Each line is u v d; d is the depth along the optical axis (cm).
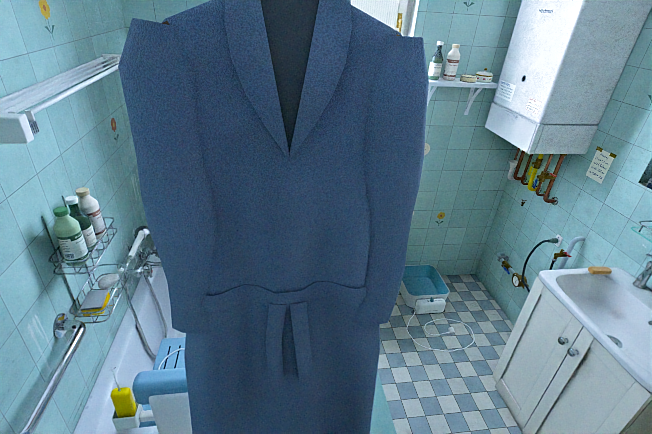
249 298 76.7
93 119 143.7
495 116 213.8
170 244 64.0
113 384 140.6
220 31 51.9
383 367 218.1
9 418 95.0
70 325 117.1
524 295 241.9
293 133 58.4
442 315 257.4
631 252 170.4
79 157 132.4
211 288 71.7
